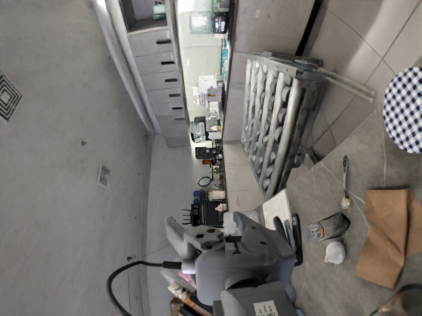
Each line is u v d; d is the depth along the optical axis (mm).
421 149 68
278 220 467
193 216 2848
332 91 1255
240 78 1962
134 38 1706
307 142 1769
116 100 2534
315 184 393
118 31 1878
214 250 88
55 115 1167
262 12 1229
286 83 827
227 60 1885
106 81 2155
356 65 904
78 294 1027
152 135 3956
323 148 1474
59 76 1150
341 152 294
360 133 237
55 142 1183
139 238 3114
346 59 995
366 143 223
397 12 407
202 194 3324
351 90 979
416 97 68
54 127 1163
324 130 1441
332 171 325
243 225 142
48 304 610
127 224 2691
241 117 2656
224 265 80
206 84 2396
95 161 1933
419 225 100
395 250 128
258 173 1393
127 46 2143
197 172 3936
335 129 1276
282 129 988
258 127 1356
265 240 94
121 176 2690
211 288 81
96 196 1880
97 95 1949
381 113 182
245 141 1781
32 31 642
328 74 1268
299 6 1129
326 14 1059
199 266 79
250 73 1352
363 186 229
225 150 3181
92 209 1745
